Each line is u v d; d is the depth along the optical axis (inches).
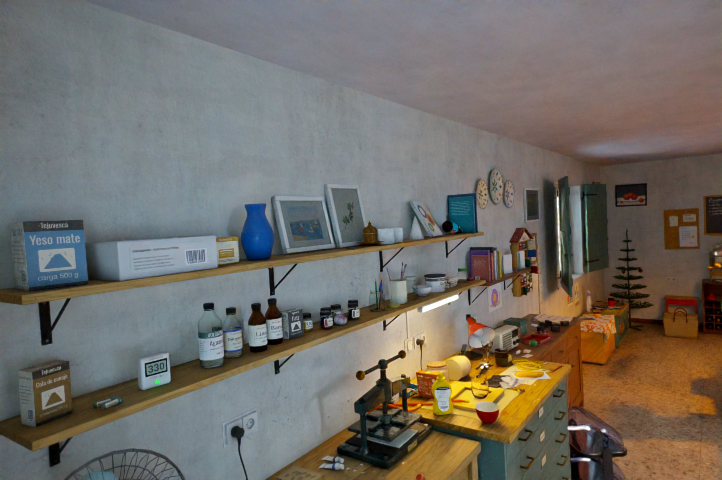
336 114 89.69
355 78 87.25
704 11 67.11
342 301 90.08
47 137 50.73
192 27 62.02
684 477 129.17
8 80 48.19
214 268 57.15
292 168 79.89
